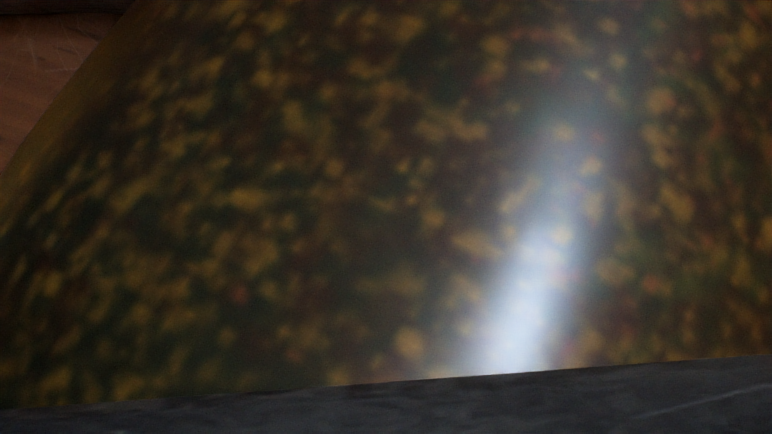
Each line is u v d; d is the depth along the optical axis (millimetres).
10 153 306
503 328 91
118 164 101
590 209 93
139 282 96
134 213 98
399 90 96
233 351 92
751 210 97
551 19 97
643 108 96
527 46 96
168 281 95
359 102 96
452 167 94
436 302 91
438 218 93
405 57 97
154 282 95
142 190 99
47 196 104
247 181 96
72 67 309
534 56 96
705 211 95
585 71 96
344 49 98
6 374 98
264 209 95
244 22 102
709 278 95
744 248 96
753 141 98
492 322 91
